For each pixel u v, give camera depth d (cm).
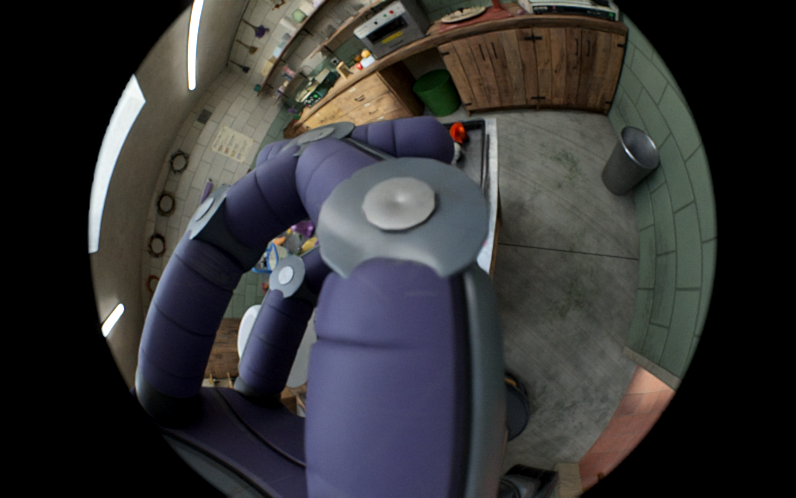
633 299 49.3
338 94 146.1
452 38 73.9
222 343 121.2
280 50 102.0
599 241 74.0
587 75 50.9
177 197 110.3
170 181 97.0
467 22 61.0
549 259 93.6
